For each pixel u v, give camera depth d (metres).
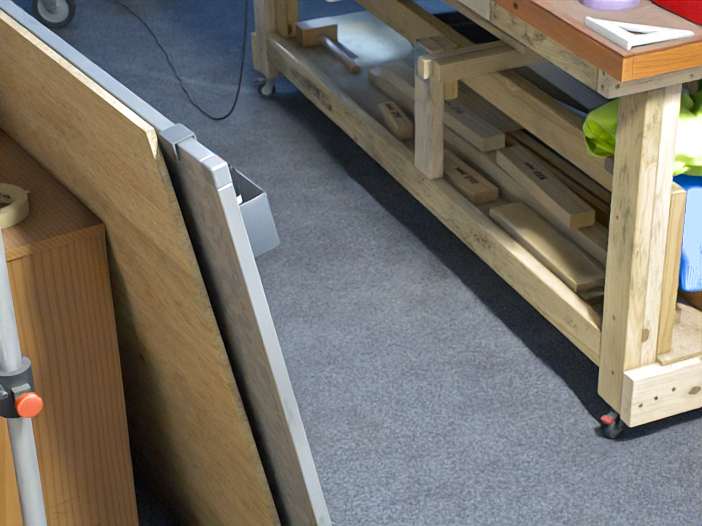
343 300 3.713
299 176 4.319
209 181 1.831
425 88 3.652
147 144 1.908
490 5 3.063
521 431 3.226
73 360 2.397
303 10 5.498
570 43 2.735
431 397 3.343
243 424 2.187
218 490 2.528
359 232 4.018
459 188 3.736
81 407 2.445
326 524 2.179
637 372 3.066
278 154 4.449
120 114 1.948
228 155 4.450
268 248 1.950
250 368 2.100
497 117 3.929
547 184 3.532
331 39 4.645
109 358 2.434
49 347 2.362
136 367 2.626
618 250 2.981
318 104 4.365
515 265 3.418
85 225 2.306
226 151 4.475
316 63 4.511
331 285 3.778
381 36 4.690
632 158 2.857
